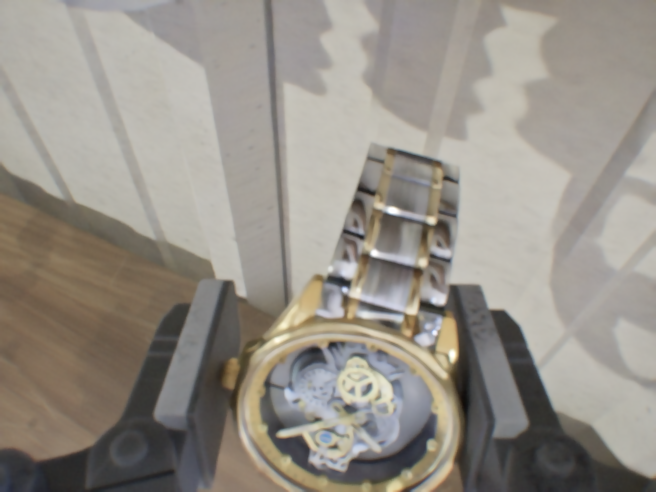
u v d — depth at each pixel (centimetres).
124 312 28.5
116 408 25.3
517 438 7.7
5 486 7.1
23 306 28.6
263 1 16.5
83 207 35.5
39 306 28.6
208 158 21.1
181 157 25.4
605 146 15.0
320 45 16.9
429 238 9.6
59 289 29.3
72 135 28.7
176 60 17.6
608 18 12.5
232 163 21.1
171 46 17.2
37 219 32.2
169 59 17.8
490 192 18.3
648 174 14.6
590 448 27.2
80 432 24.6
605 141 14.9
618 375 22.7
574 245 17.9
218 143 20.1
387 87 16.5
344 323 8.8
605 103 14.1
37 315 28.3
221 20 16.3
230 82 18.2
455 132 17.1
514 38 13.9
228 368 10.0
